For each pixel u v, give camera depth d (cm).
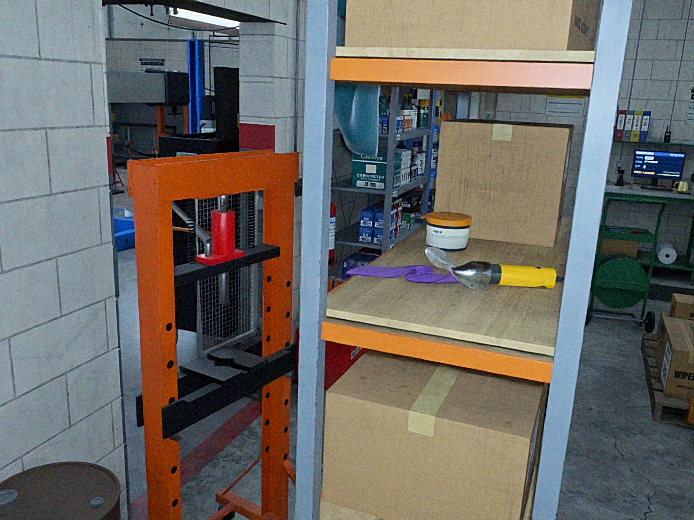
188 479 292.1
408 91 546.3
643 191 639.7
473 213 166.2
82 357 219.0
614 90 81.6
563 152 154.6
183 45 1256.7
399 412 114.5
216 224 192.4
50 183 196.0
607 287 511.3
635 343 482.3
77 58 199.4
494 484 110.6
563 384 92.8
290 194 213.5
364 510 122.4
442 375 128.6
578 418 364.3
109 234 223.5
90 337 221.4
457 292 120.6
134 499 276.6
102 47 208.0
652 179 680.4
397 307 110.6
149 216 169.1
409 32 100.9
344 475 122.3
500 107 734.6
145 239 171.9
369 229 392.7
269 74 319.5
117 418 240.9
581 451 330.1
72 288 210.4
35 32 183.5
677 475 312.3
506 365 96.8
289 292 223.0
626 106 686.6
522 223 162.1
